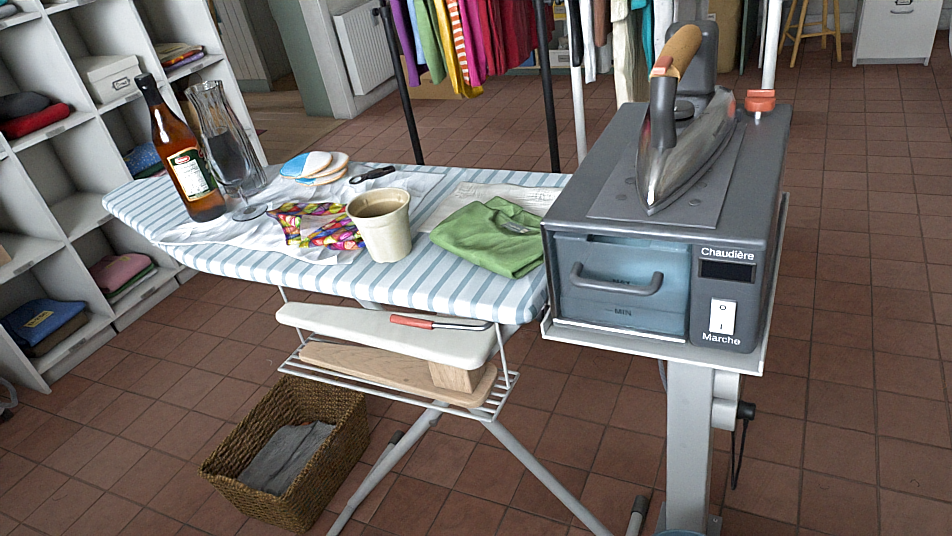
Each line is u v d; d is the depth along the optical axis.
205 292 2.675
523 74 4.415
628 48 1.577
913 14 3.365
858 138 2.921
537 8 1.796
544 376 1.960
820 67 3.706
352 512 1.635
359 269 0.921
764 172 0.712
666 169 0.662
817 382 1.777
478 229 0.932
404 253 0.923
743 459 1.608
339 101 4.160
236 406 2.059
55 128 2.175
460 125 3.817
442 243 0.915
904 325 1.906
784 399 1.745
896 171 2.633
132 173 2.514
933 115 2.996
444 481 1.692
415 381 1.039
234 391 2.122
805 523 1.445
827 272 2.164
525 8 1.836
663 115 0.647
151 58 2.472
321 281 0.916
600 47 1.716
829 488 1.507
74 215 2.420
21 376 2.263
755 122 0.822
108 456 1.961
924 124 2.935
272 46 5.226
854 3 4.031
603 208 0.694
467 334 0.970
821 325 1.960
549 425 1.796
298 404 2.023
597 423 1.779
